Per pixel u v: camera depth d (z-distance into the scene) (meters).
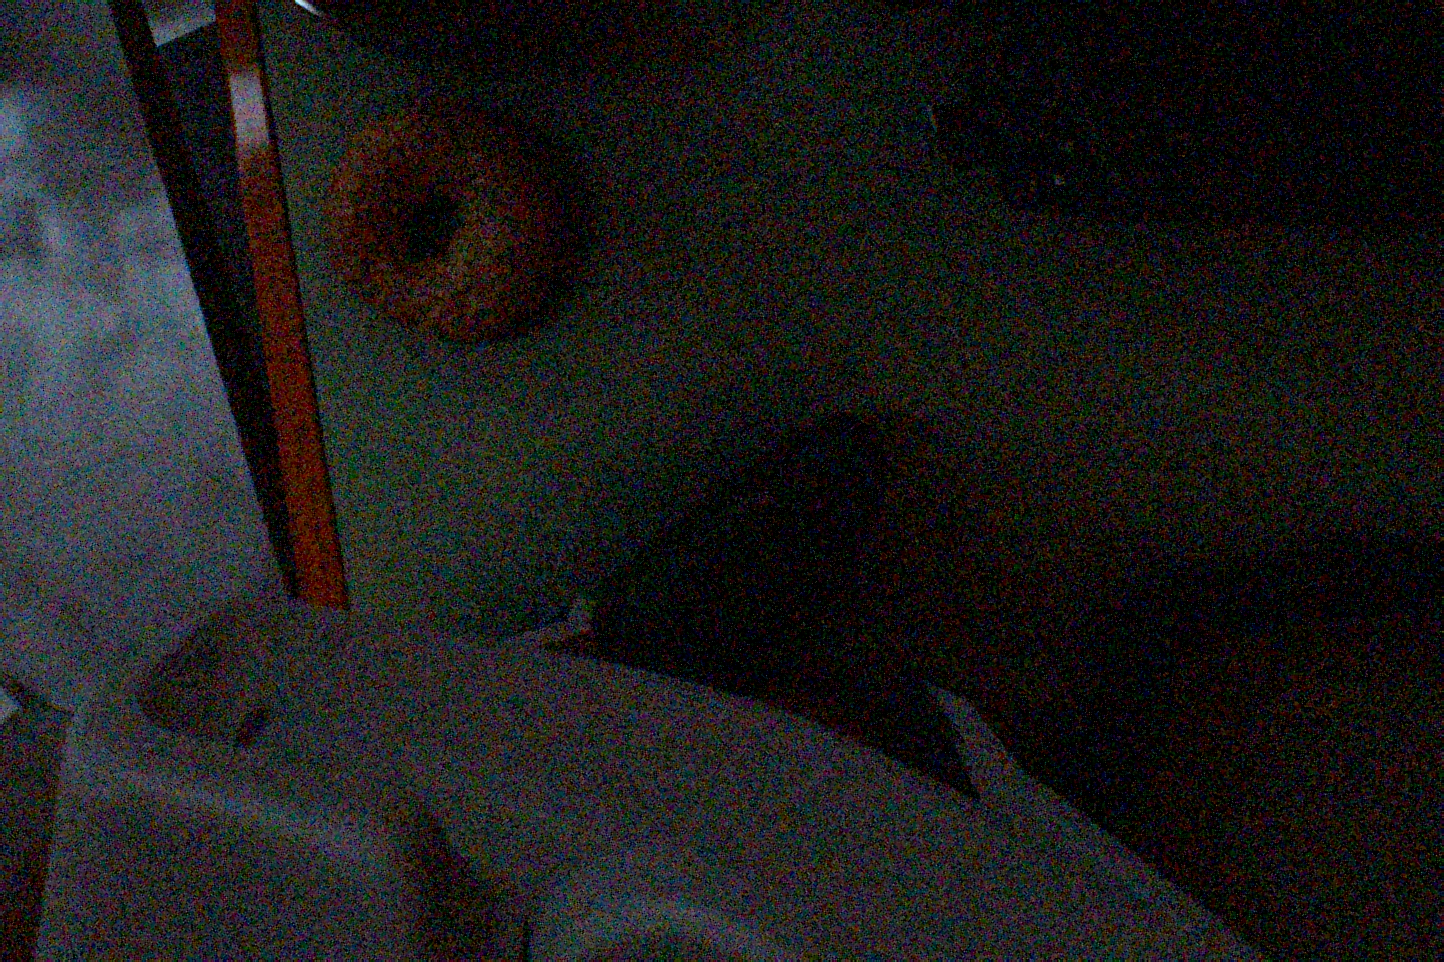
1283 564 0.236
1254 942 0.240
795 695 0.224
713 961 0.079
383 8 0.214
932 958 0.100
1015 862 0.113
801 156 0.270
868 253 0.262
